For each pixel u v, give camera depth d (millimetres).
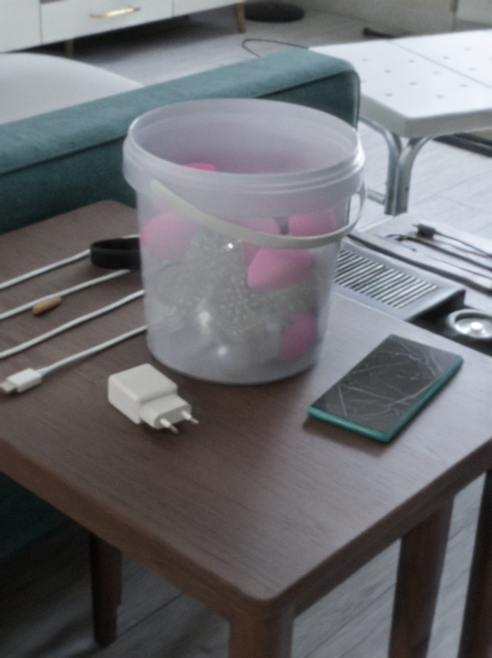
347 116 1630
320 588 797
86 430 886
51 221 1229
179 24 4234
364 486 838
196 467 850
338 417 903
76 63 1768
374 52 2176
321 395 931
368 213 2746
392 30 4294
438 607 1557
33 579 1570
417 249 1501
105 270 1131
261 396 940
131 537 795
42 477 848
